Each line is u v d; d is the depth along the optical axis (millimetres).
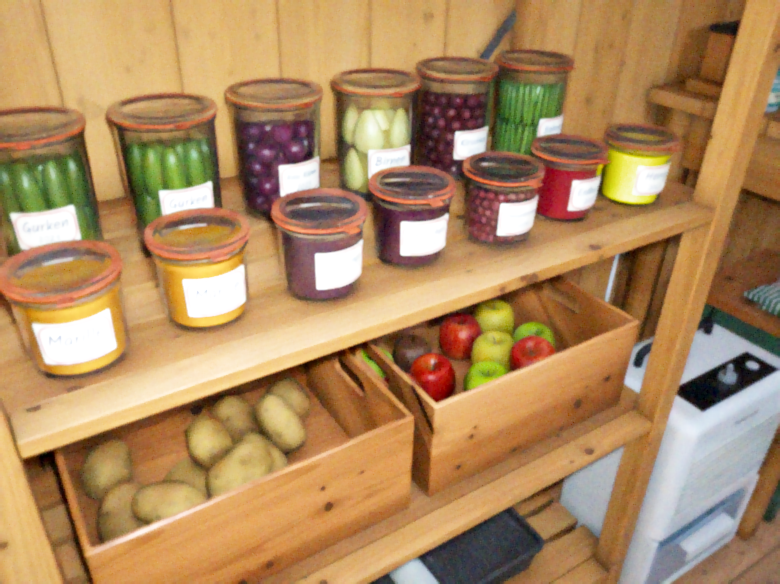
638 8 1223
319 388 1048
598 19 1182
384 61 987
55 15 740
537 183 714
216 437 885
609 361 1009
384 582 1204
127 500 824
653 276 1515
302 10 887
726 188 852
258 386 1044
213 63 855
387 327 634
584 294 1081
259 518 745
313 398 1071
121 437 950
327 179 931
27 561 532
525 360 1044
